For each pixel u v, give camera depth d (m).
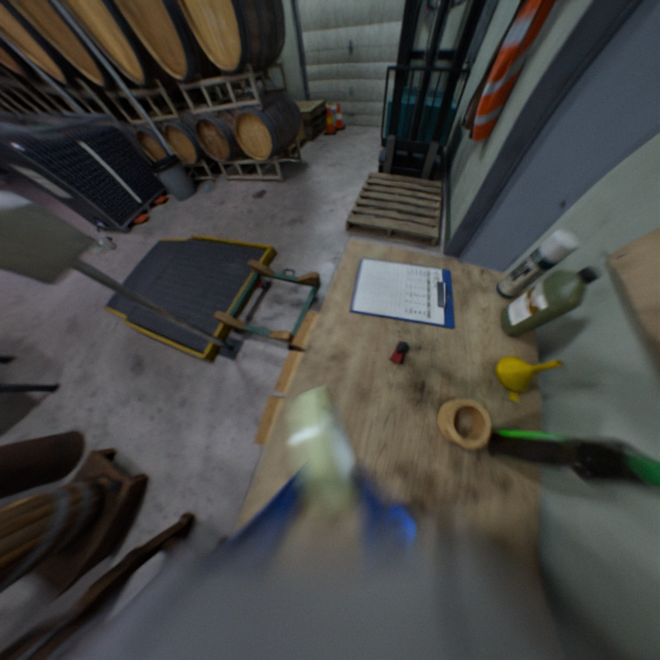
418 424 0.411
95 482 0.930
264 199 2.372
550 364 0.333
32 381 1.441
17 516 0.697
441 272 0.581
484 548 0.300
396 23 2.124
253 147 2.102
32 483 0.976
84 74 1.694
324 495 0.111
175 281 1.744
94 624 0.539
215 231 2.151
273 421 0.960
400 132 2.101
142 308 1.632
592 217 0.375
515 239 0.909
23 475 0.939
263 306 1.636
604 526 0.242
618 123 0.467
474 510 0.332
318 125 3.242
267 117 1.774
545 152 0.728
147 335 1.584
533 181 0.803
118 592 0.622
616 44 0.556
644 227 0.281
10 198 0.379
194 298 1.632
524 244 0.829
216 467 1.128
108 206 2.030
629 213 0.304
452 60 1.279
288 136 2.117
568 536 0.274
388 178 2.220
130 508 0.974
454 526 0.323
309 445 0.121
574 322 0.392
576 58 0.609
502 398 0.421
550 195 0.681
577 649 0.248
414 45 2.261
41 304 1.909
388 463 0.382
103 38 1.469
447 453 0.382
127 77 1.587
